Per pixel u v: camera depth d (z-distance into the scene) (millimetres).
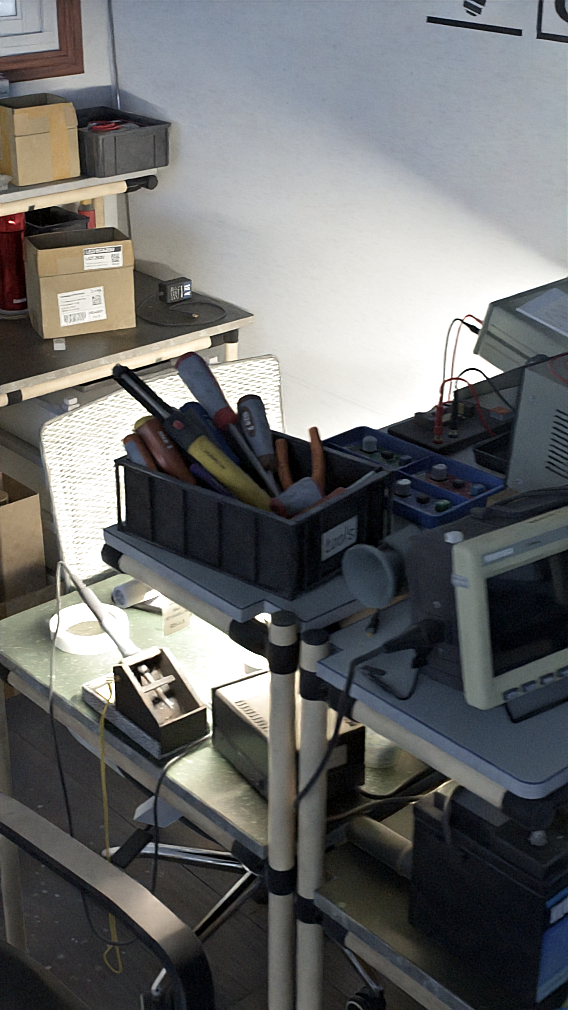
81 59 3369
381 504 1617
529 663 1335
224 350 3435
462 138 2704
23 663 1953
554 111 2533
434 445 1853
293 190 3094
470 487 1771
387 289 2966
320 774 1443
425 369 2951
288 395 3304
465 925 1449
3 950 1832
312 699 1469
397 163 2846
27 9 3278
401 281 2930
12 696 3231
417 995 1478
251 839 1632
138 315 3240
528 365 1648
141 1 3294
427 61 2715
